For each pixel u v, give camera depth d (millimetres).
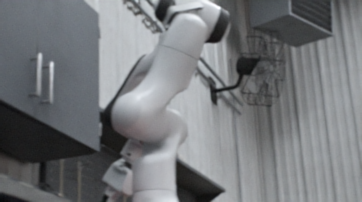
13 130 2249
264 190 6334
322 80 6475
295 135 6419
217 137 5222
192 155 4574
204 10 1807
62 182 2778
